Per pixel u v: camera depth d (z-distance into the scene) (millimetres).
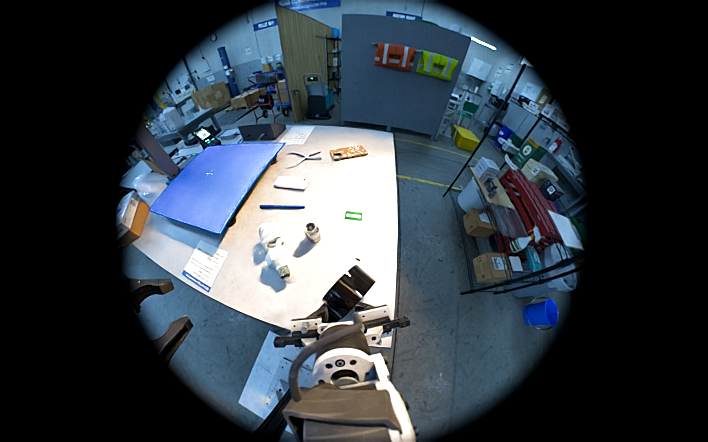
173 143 1074
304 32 1729
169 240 331
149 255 289
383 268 339
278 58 3844
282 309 277
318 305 288
